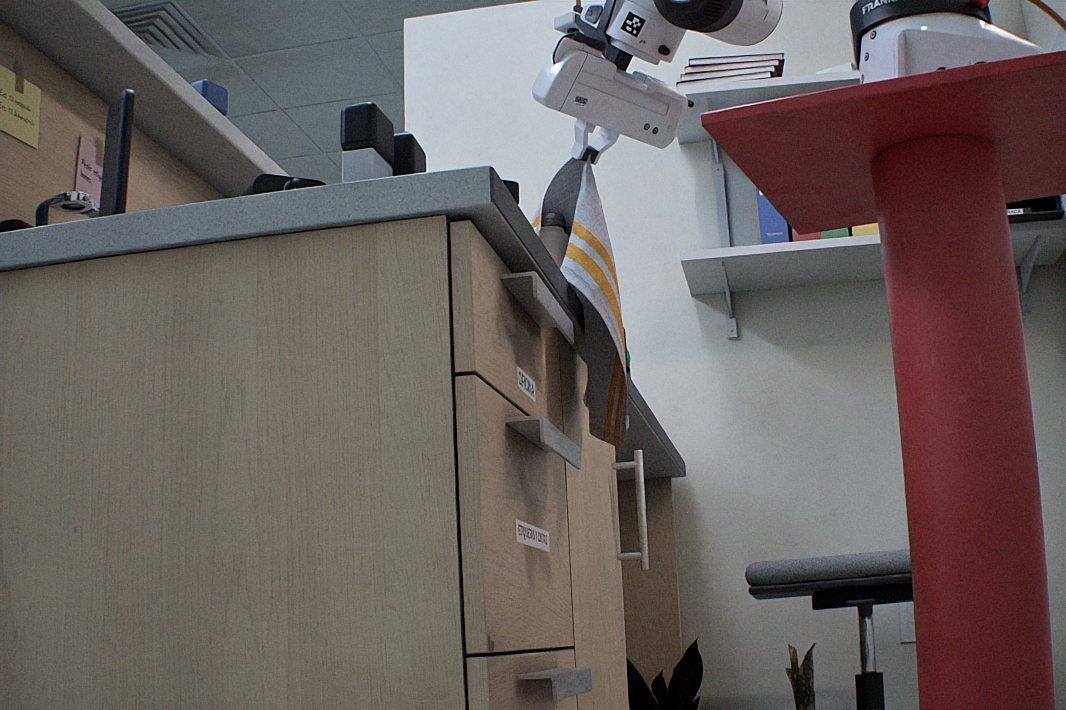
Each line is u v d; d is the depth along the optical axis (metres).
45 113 1.457
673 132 1.552
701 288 3.007
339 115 6.119
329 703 1.014
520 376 1.230
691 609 2.919
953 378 1.038
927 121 1.049
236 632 1.040
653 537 2.903
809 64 3.134
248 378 1.083
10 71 1.373
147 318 1.112
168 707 1.037
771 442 2.965
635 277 3.101
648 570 2.890
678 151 3.146
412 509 1.035
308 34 5.259
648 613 2.870
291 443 1.064
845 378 2.965
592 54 1.450
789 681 2.847
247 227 1.101
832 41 3.136
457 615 1.011
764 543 2.921
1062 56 0.935
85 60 1.488
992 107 1.020
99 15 1.403
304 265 1.095
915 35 1.092
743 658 2.876
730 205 3.096
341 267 1.088
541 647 1.221
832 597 2.330
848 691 2.818
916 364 1.063
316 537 1.044
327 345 1.076
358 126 1.129
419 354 1.060
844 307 2.998
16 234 1.145
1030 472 1.030
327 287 1.087
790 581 2.222
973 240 1.058
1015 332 1.056
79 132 1.541
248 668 1.032
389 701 1.006
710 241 3.087
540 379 1.341
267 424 1.072
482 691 0.998
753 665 2.868
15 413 1.118
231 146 1.801
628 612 2.878
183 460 1.079
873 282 2.998
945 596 1.014
